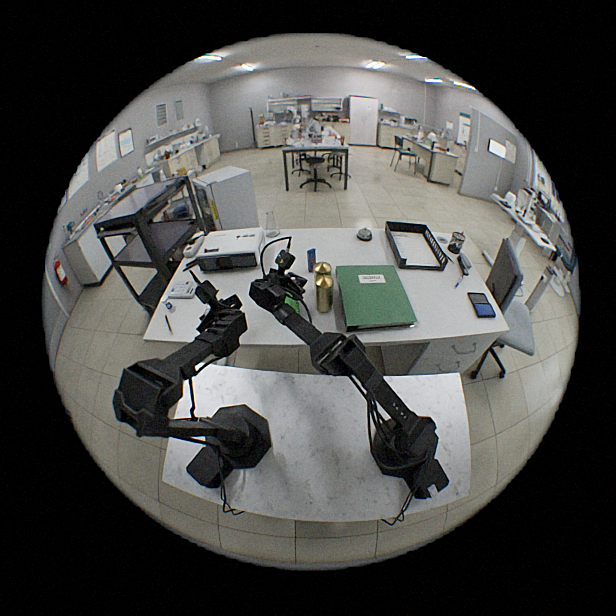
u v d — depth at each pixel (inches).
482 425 43.58
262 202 129.53
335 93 210.75
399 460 18.59
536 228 55.34
